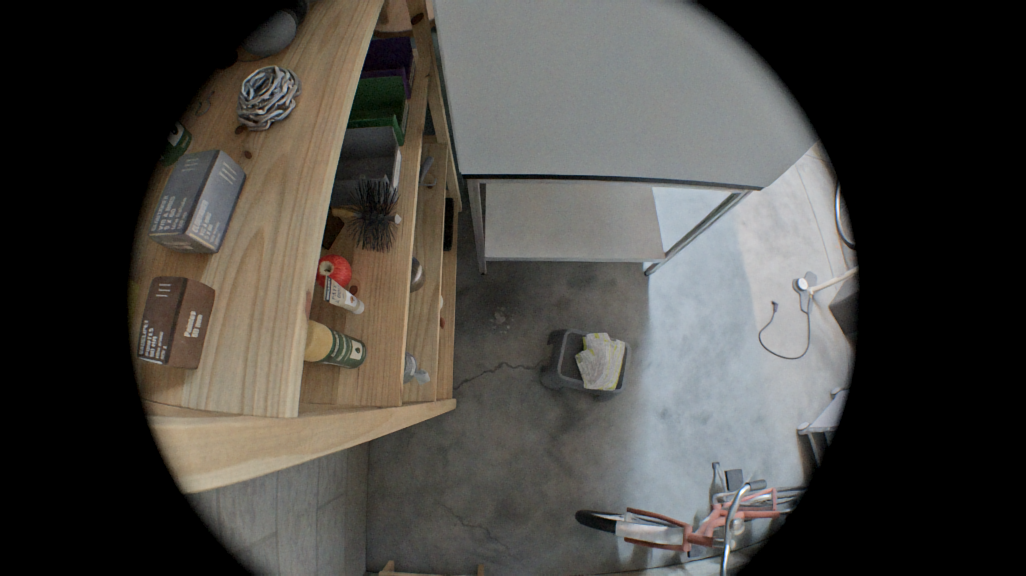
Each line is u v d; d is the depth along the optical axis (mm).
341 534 1090
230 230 327
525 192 1528
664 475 1370
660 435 1421
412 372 964
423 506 1350
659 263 1480
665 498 1341
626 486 1362
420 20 786
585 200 1513
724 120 638
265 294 305
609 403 1467
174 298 263
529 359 1529
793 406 1435
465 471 1392
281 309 300
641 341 1547
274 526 729
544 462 1399
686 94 587
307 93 385
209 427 182
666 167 811
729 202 980
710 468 1371
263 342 291
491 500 1356
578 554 1283
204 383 280
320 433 323
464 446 1422
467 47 519
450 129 1308
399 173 759
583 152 775
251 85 343
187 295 268
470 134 725
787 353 1514
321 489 990
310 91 386
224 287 308
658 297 1610
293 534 806
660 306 1596
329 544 996
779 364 1499
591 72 560
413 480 1381
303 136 362
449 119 1255
